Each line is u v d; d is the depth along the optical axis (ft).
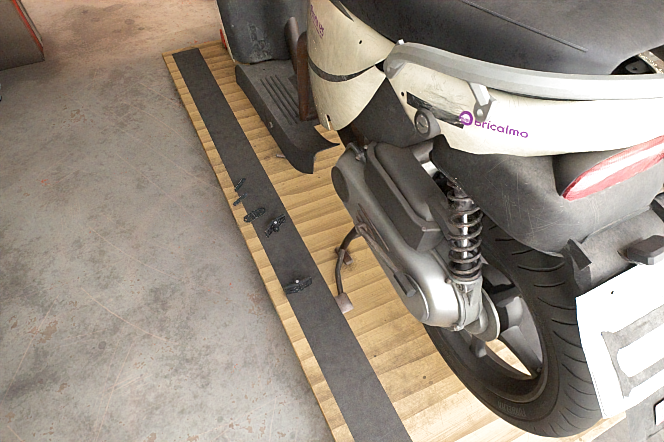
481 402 3.034
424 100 1.769
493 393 2.869
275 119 4.000
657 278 1.713
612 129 1.403
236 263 4.663
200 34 7.397
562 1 1.428
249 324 4.245
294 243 4.232
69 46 7.101
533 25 1.370
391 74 1.812
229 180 4.717
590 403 2.086
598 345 1.632
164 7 7.924
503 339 2.649
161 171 5.456
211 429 3.669
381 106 2.344
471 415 3.308
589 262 1.599
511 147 1.616
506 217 1.734
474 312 2.535
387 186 2.525
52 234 4.844
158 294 4.422
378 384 3.433
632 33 1.343
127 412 3.738
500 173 1.697
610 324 1.647
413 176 2.424
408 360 3.556
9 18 6.214
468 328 2.787
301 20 4.287
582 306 1.580
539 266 2.038
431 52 1.397
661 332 1.711
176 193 5.241
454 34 1.558
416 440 3.195
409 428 3.244
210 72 5.903
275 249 4.185
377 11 1.879
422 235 2.387
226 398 3.823
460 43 1.552
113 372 3.940
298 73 3.551
